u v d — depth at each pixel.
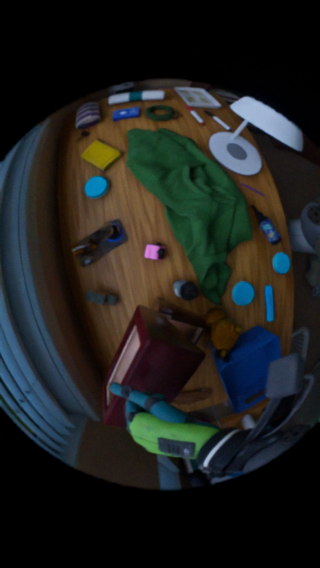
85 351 0.548
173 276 0.513
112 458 0.335
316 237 0.207
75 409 0.379
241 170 0.449
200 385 0.586
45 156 0.360
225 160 0.442
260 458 0.056
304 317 1.431
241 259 0.516
